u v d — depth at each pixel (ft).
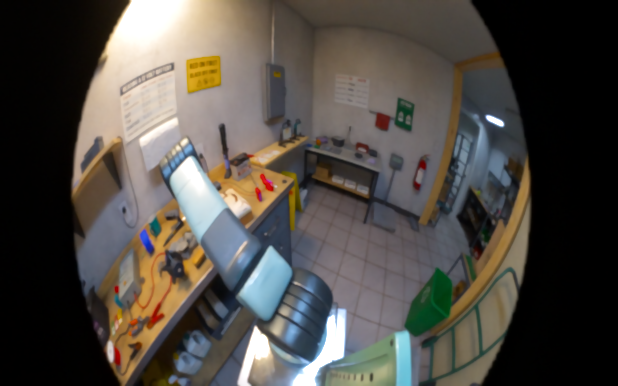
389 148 6.056
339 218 6.783
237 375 2.132
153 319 0.669
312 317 0.567
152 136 1.247
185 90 1.798
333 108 6.796
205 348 1.951
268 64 3.452
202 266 1.508
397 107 4.950
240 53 2.658
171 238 1.727
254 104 3.813
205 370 1.642
